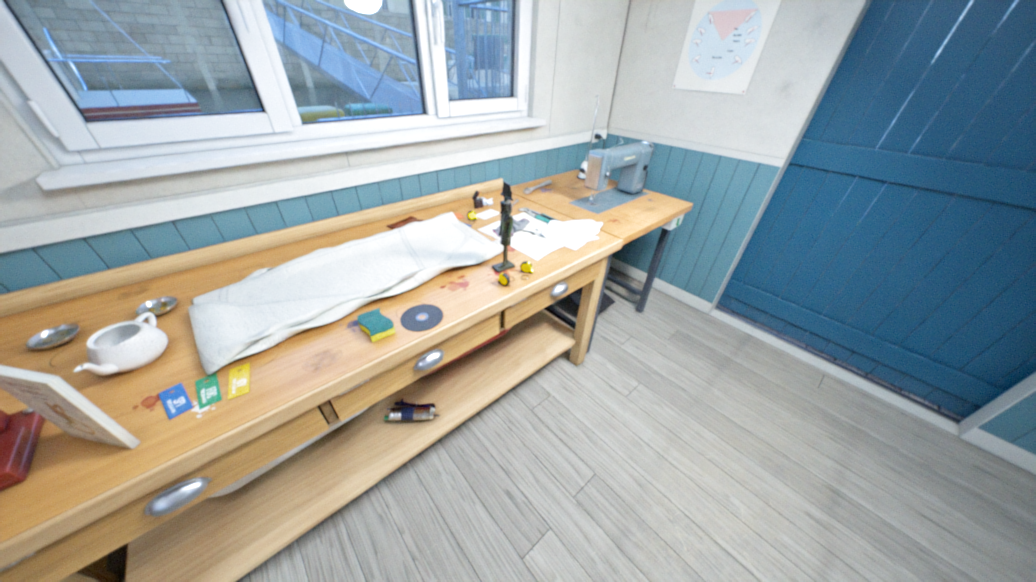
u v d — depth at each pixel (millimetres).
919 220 1500
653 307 2322
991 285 1417
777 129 1636
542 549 1164
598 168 1570
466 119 1630
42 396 541
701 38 1724
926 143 1406
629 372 1834
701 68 1773
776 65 1553
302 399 724
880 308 1711
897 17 1343
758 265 2063
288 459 1222
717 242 2047
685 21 1753
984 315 1462
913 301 1611
